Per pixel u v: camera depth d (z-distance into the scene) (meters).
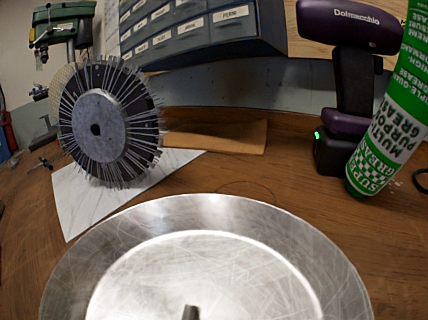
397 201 0.107
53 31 0.348
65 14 0.346
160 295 0.063
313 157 0.215
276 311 0.053
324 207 0.128
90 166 0.159
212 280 0.073
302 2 0.107
